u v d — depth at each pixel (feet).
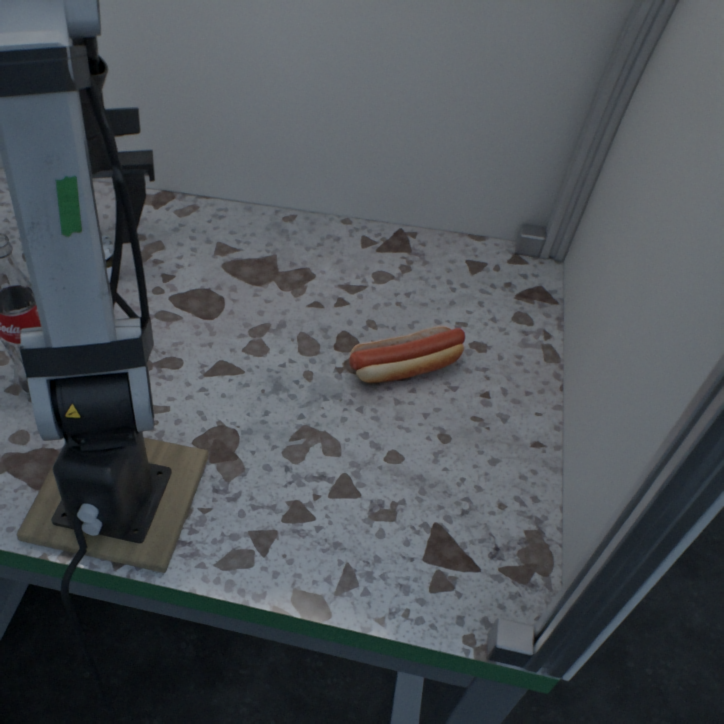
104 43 2.857
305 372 2.628
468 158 2.854
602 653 5.102
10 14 1.377
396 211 3.104
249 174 3.142
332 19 2.590
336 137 2.922
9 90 1.388
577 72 2.530
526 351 2.681
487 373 2.616
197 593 2.099
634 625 5.225
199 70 2.849
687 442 1.241
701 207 1.653
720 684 4.962
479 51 2.553
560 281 2.916
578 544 2.038
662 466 1.352
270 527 2.233
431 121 2.780
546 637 1.816
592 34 2.442
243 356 2.679
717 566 5.505
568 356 2.588
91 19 1.407
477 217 3.034
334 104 2.822
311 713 4.858
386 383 2.592
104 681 4.997
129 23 2.775
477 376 2.608
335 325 2.774
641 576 1.523
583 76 2.535
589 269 2.541
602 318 2.260
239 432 2.463
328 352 2.688
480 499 2.291
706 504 1.316
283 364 2.653
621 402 1.925
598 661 5.067
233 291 2.895
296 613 2.060
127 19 2.765
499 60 2.559
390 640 2.018
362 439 2.440
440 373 2.618
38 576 2.352
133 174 2.543
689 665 5.044
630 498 1.451
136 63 2.888
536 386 2.577
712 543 5.625
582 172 2.711
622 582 1.565
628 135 2.391
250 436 2.452
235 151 3.077
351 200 3.117
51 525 2.197
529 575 2.130
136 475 2.104
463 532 2.219
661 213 1.908
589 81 2.542
